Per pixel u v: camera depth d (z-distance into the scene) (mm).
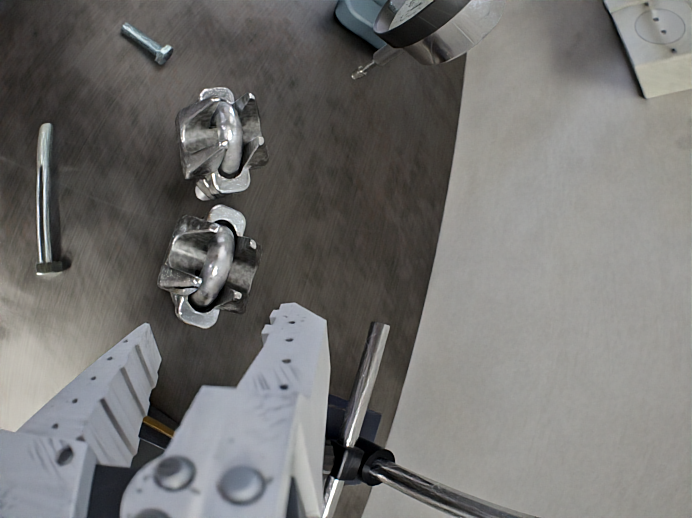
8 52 124
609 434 146
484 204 301
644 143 183
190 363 197
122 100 179
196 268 154
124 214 181
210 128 162
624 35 175
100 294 169
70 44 153
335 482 154
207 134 161
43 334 146
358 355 266
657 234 163
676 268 146
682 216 149
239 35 227
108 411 66
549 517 147
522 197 268
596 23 239
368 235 280
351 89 283
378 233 286
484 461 204
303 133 254
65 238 158
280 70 246
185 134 154
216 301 160
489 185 303
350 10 266
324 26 273
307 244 249
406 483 140
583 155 229
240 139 157
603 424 152
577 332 192
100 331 167
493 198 294
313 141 258
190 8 204
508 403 212
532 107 288
